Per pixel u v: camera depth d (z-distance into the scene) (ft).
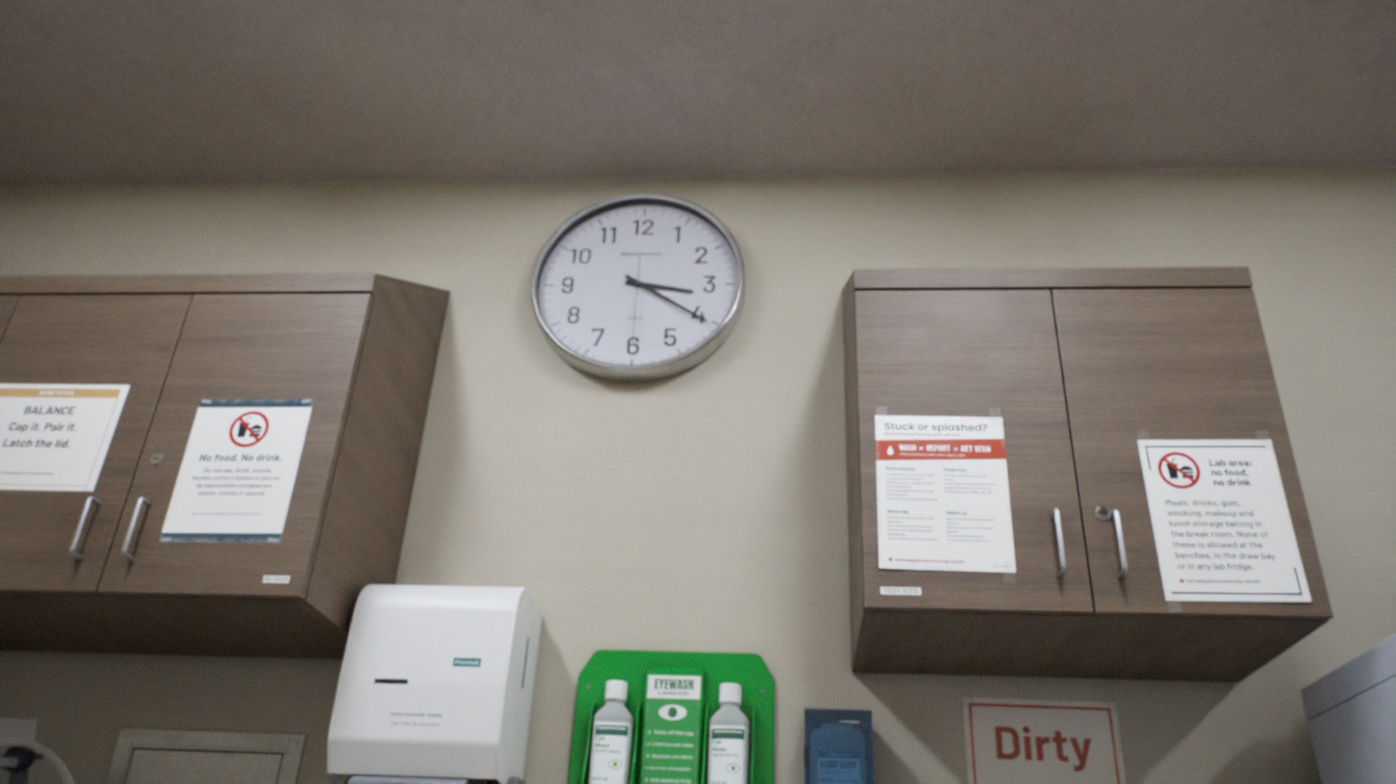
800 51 7.586
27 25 7.700
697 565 7.189
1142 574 5.591
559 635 7.029
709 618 7.007
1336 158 8.286
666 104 8.103
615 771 6.370
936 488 5.906
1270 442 5.886
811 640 6.886
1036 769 6.406
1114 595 5.549
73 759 6.878
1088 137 8.208
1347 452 7.224
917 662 6.491
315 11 7.467
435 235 8.718
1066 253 8.167
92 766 6.847
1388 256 7.938
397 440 7.314
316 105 8.283
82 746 6.915
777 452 7.546
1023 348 6.292
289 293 6.927
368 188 9.015
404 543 7.428
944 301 6.490
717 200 8.670
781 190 8.670
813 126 8.238
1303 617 5.444
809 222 8.494
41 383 6.705
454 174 8.925
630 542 7.304
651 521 7.367
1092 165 8.480
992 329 6.370
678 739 6.554
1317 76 7.572
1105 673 6.516
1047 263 8.137
